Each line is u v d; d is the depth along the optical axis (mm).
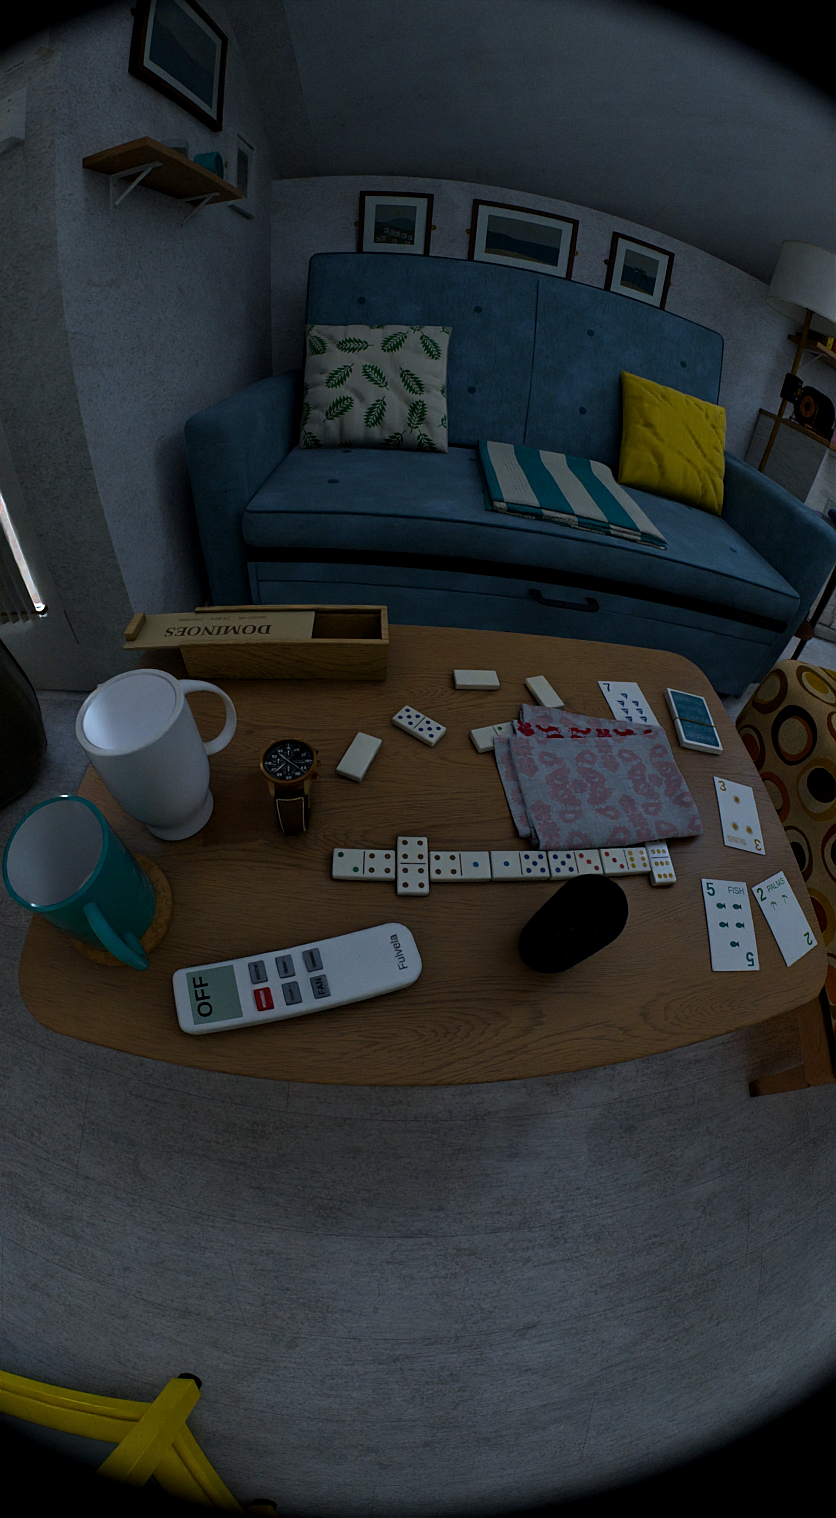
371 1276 355
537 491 871
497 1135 508
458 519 796
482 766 422
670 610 896
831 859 463
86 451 542
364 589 927
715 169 399
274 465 1002
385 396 979
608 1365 191
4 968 594
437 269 859
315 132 582
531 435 1135
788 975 279
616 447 1123
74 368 439
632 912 330
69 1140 432
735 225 600
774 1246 269
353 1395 192
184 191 411
